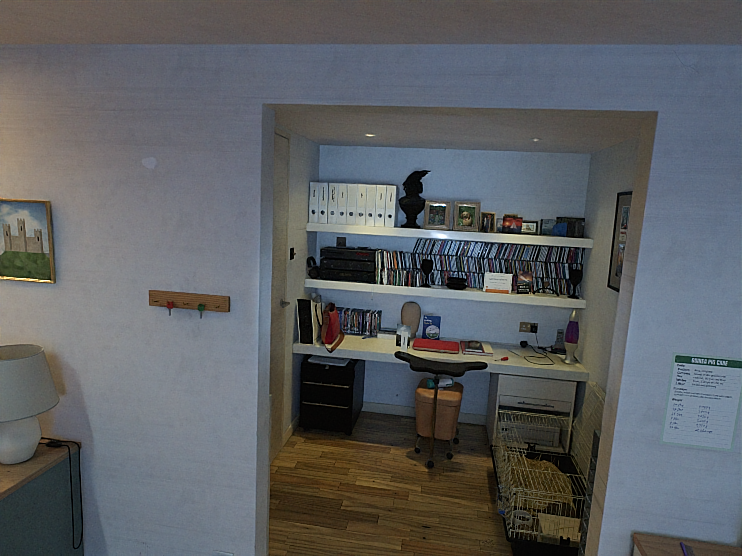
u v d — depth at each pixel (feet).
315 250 13.667
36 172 5.667
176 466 5.939
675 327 4.792
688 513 5.033
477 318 13.313
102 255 5.685
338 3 3.920
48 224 5.670
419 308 13.241
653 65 4.494
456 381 13.663
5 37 5.249
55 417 6.119
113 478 6.112
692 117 4.504
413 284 12.390
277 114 9.012
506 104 4.744
